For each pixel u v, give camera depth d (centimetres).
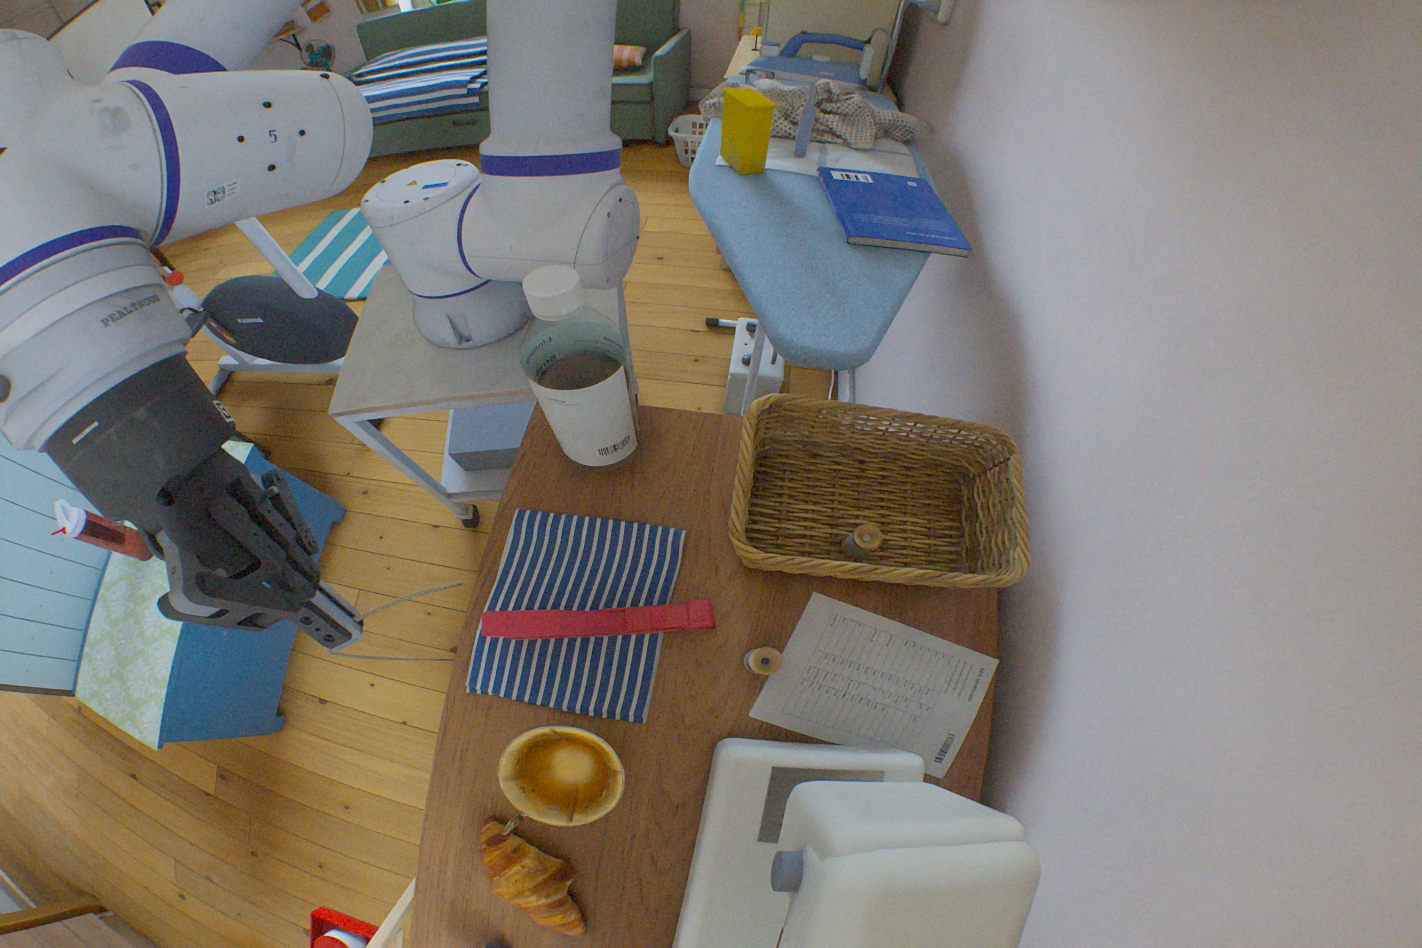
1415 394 9.3
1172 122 22.0
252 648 93.7
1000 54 45.6
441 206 49.2
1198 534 25.3
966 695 43.3
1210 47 14.0
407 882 87.2
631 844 37.7
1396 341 10.0
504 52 33.0
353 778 98.6
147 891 70.7
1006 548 42.6
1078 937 19.7
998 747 42.2
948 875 14.8
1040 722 37.4
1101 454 37.3
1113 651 31.3
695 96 240.8
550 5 28.6
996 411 57.8
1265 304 18.9
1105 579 34.5
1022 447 51.0
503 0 28.0
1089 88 30.6
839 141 65.1
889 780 33.9
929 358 82.0
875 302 48.9
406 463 90.2
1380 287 10.2
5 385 7.5
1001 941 12.8
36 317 8.0
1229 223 20.3
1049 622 40.8
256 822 89.7
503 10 28.9
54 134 6.0
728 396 132.0
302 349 126.7
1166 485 29.0
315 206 203.2
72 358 9.5
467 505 120.8
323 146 18.2
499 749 41.4
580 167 44.5
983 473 48.3
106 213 9.4
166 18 10.7
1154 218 27.9
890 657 45.2
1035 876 14.4
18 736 85.0
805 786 25.8
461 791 39.4
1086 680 33.4
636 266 169.4
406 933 80.0
